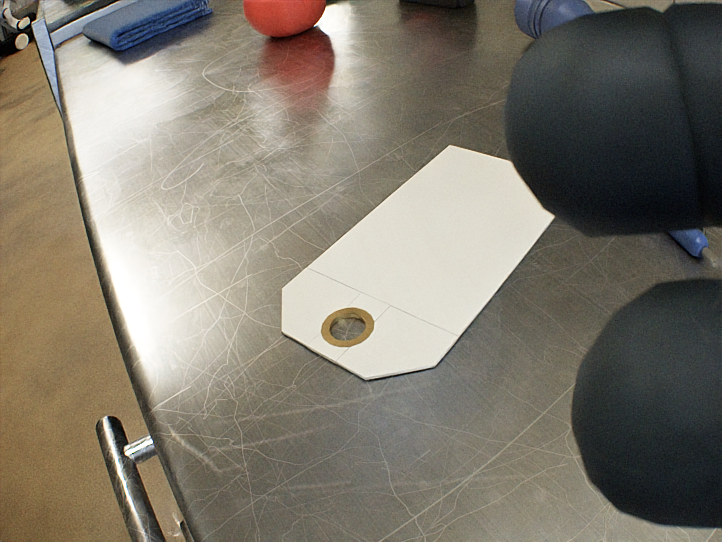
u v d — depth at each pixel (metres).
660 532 0.128
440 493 0.154
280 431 0.178
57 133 2.843
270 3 0.434
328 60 0.409
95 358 1.487
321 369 0.195
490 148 0.283
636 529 0.131
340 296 0.217
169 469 0.175
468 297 0.206
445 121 0.310
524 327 0.194
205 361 0.206
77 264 1.842
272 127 0.338
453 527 0.145
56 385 1.429
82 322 1.610
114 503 1.134
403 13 0.474
